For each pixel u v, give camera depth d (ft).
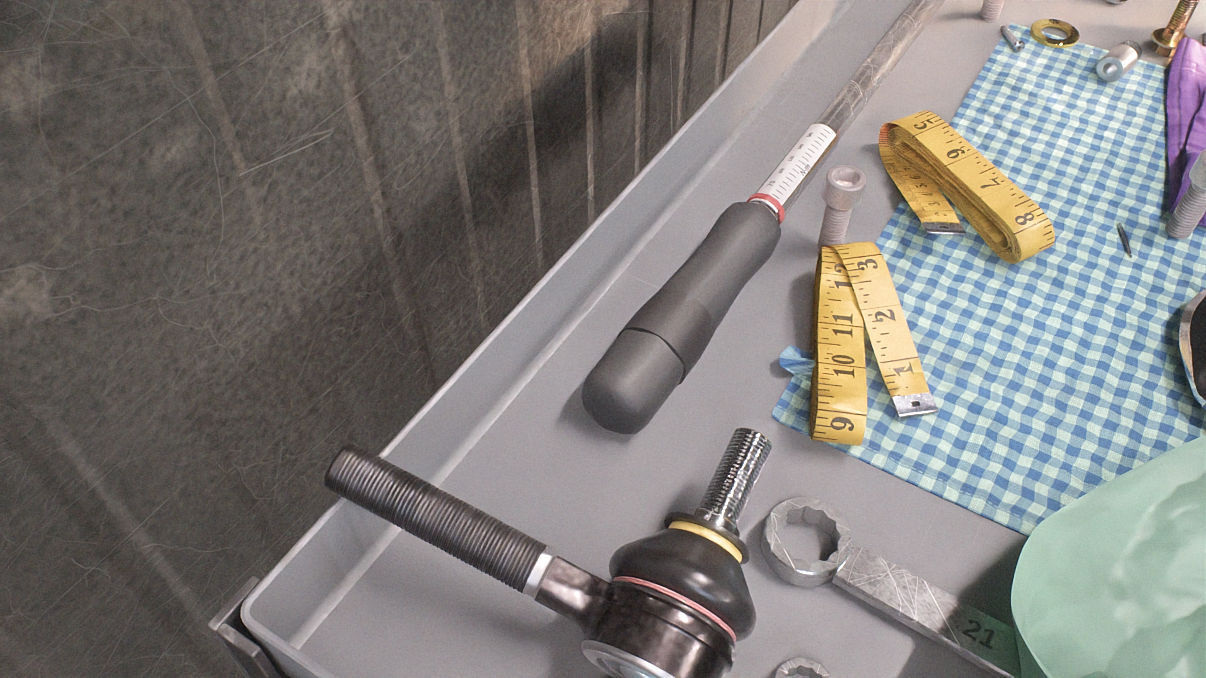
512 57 1.722
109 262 1.164
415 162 1.605
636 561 1.043
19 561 1.238
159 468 1.387
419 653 1.145
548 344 1.433
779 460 1.311
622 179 2.353
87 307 1.164
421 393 1.945
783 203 1.542
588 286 1.476
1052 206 1.622
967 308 1.479
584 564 1.216
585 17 1.882
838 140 1.665
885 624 1.163
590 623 1.048
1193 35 1.942
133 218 1.167
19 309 1.086
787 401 1.368
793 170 1.577
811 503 1.226
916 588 1.163
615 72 2.087
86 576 1.352
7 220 1.029
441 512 1.073
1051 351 1.424
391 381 1.828
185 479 1.444
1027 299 1.490
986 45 1.925
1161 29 1.902
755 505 1.268
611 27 1.988
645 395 1.278
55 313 1.129
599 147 2.172
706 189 1.659
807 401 1.369
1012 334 1.445
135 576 1.439
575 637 1.156
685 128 1.553
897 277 1.521
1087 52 1.902
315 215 1.447
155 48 1.096
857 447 1.320
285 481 1.667
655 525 1.250
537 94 1.848
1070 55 1.896
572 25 1.852
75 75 1.027
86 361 1.196
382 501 1.078
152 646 1.543
